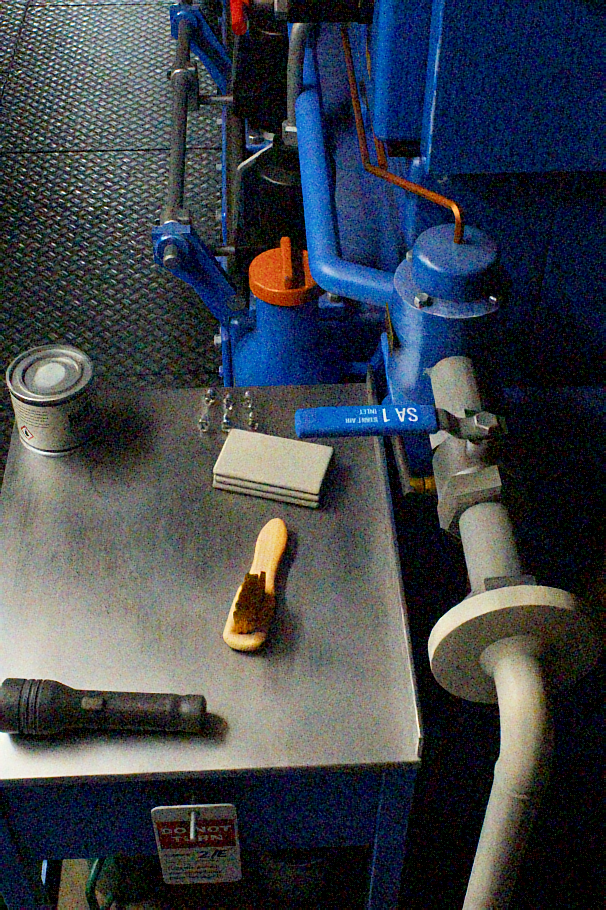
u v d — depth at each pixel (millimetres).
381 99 1087
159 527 1086
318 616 1013
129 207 3029
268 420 1193
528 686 721
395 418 819
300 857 1169
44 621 1007
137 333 2653
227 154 1634
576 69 1014
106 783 926
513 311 1256
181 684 961
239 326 1411
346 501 1112
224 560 1058
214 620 1009
